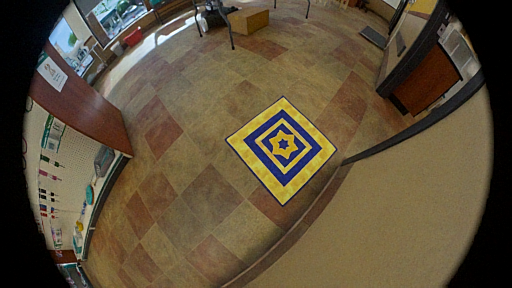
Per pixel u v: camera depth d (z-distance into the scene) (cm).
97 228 55.7
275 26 133.0
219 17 121.8
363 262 16.8
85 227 41.0
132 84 110.9
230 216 70.3
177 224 67.7
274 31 127.7
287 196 72.9
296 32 128.0
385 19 261.9
